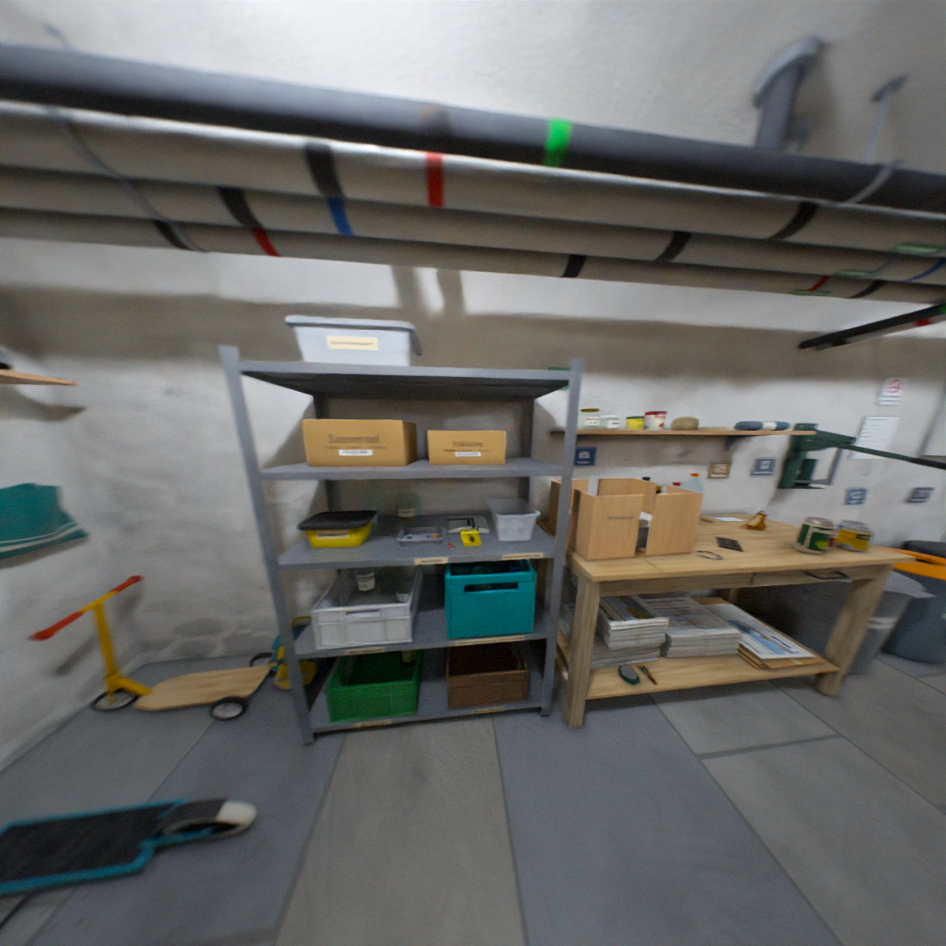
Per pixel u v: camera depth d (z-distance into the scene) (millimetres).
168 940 526
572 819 694
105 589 1048
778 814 704
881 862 625
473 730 904
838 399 1252
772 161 433
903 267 680
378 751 843
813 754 838
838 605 1083
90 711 963
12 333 835
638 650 1000
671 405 1162
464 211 535
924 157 549
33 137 392
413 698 880
